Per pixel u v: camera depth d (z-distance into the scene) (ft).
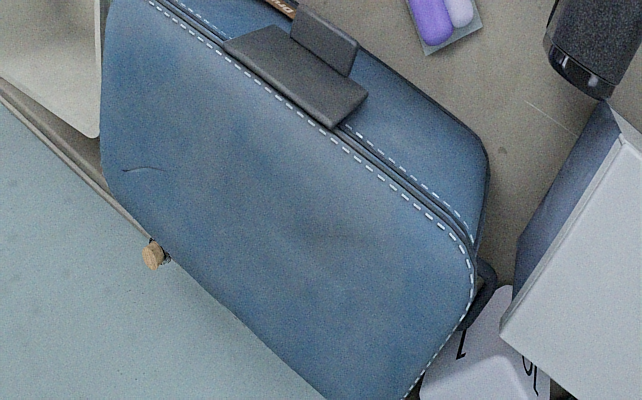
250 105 0.590
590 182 0.566
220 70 0.594
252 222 0.675
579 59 0.510
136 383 0.903
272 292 0.705
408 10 0.815
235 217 0.689
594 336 0.600
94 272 1.063
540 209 0.801
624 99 0.683
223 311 1.123
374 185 0.553
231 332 1.086
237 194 0.668
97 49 0.826
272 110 0.580
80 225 1.151
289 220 0.636
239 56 0.584
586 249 0.563
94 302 1.003
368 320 0.633
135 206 0.795
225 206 0.690
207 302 1.125
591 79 0.513
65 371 0.855
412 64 0.851
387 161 0.583
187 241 0.758
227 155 0.644
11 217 1.078
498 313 0.849
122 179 0.786
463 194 0.634
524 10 0.716
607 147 0.576
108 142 0.768
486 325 0.851
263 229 0.670
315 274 0.654
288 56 0.636
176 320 1.055
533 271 0.653
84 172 1.273
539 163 0.801
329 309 0.667
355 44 0.639
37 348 0.863
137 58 0.656
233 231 0.703
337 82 0.643
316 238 0.626
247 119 0.597
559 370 0.649
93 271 1.064
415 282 0.569
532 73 0.749
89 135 0.942
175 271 1.160
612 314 0.575
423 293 0.569
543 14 0.702
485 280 0.749
